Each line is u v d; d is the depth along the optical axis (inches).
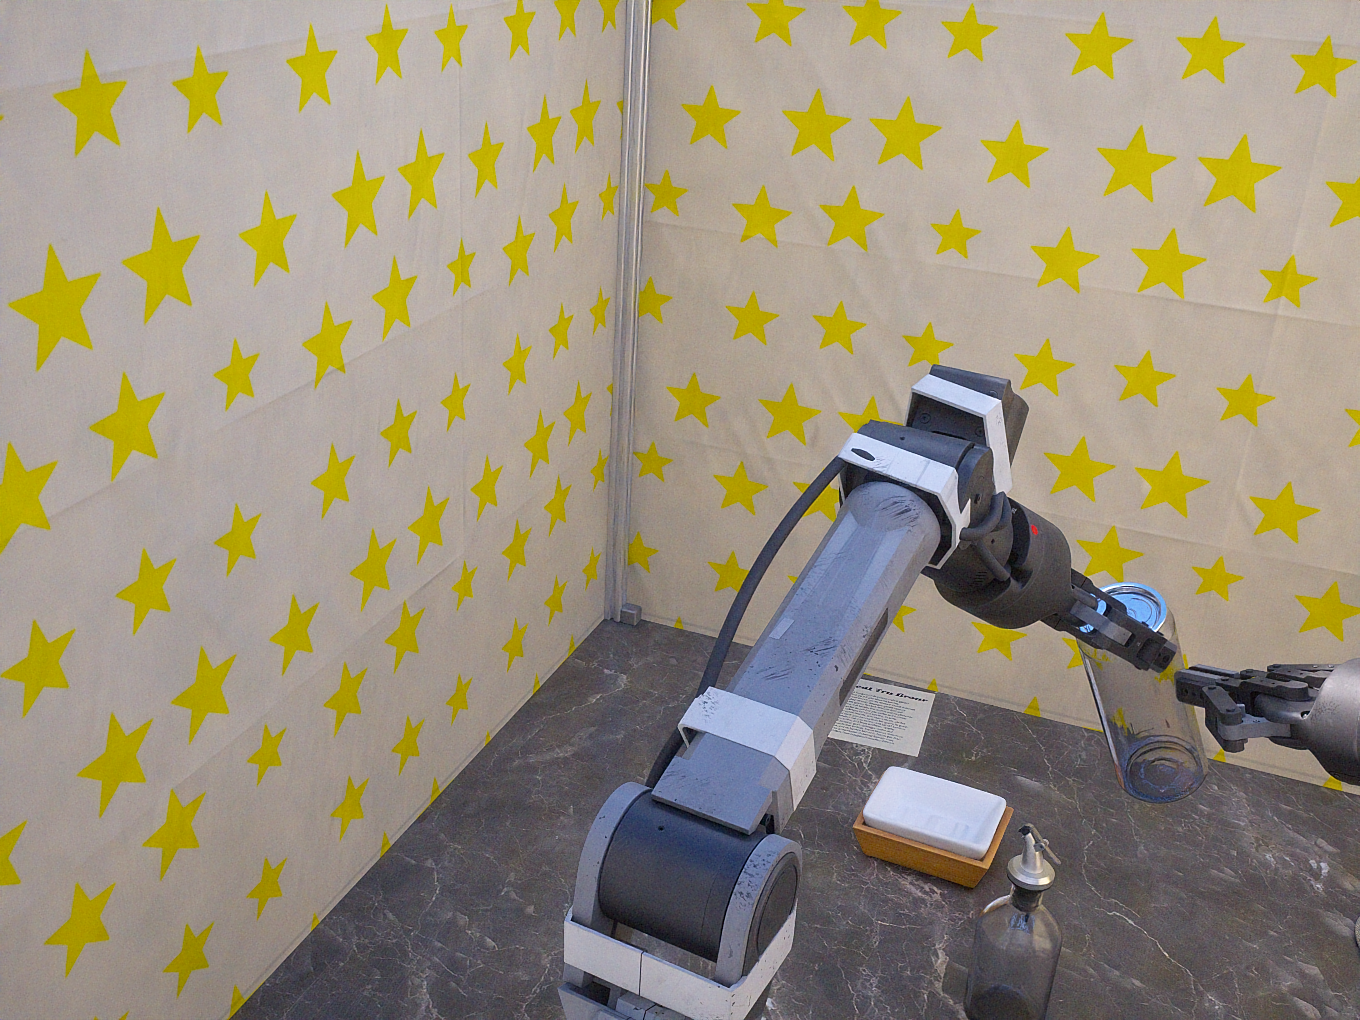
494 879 50.02
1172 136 50.59
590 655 63.77
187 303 35.29
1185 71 49.66
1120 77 50.51
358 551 45.18
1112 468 55.86
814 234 56.83
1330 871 52.66
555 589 60.66
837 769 56.90
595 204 56.51
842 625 27.92
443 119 44.66
